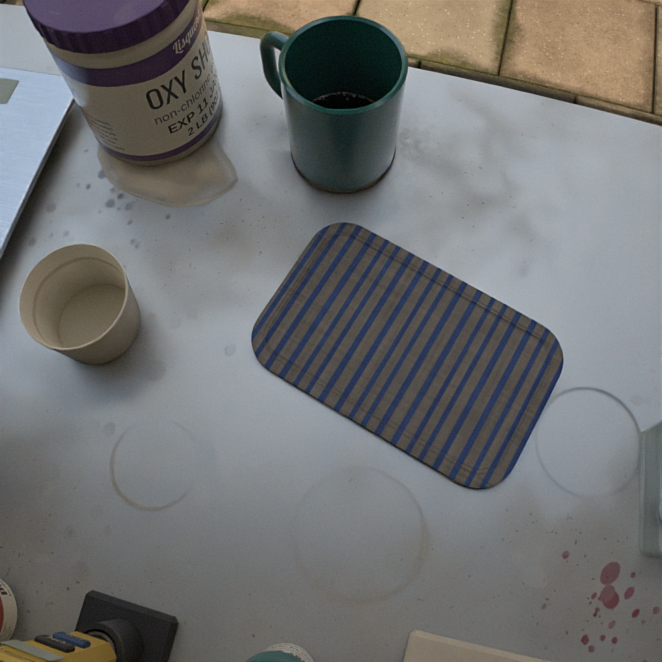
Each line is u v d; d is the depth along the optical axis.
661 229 0.471
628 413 0.427
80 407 0.431
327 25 0.419
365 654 0.381
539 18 1.668
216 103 0.480
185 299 0.455
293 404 0.431
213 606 0.390
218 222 0.475
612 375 0.435
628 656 0.377
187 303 0.455
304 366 0.435
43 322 0.426
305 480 0.415
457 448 0.417
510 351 0.437
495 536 0.402
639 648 0.378
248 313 0.452
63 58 0.385
